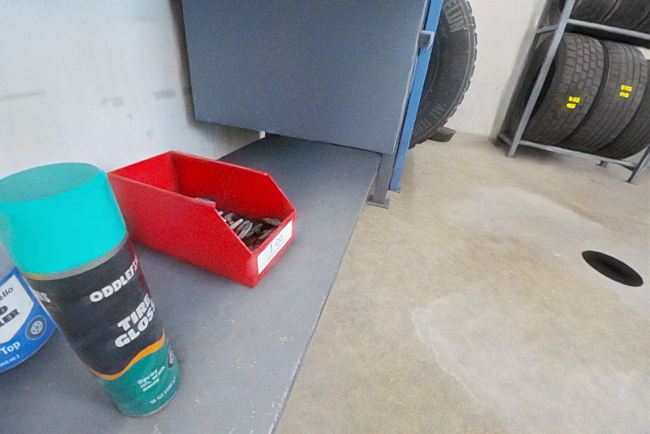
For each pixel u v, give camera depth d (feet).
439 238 3.014
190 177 1.712
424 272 2.488
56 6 1.271
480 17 6.920
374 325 1.931
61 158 1.509
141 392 0.713
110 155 1.815
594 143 5.619
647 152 5.566
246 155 2.858
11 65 1.162
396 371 1.643
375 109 1.732
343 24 1.549
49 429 0.691
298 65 1.736
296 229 1.752
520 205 4.045
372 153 3.353
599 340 1.941
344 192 2.301
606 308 2.254
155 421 0.766
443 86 3.324
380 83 1.649
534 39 6.193
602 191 5.131
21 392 0.757
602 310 2.229
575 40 5.061
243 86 1.911
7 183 0.435
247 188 1.589
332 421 1.369
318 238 1.690
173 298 1.178
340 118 1.826
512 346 1.859
